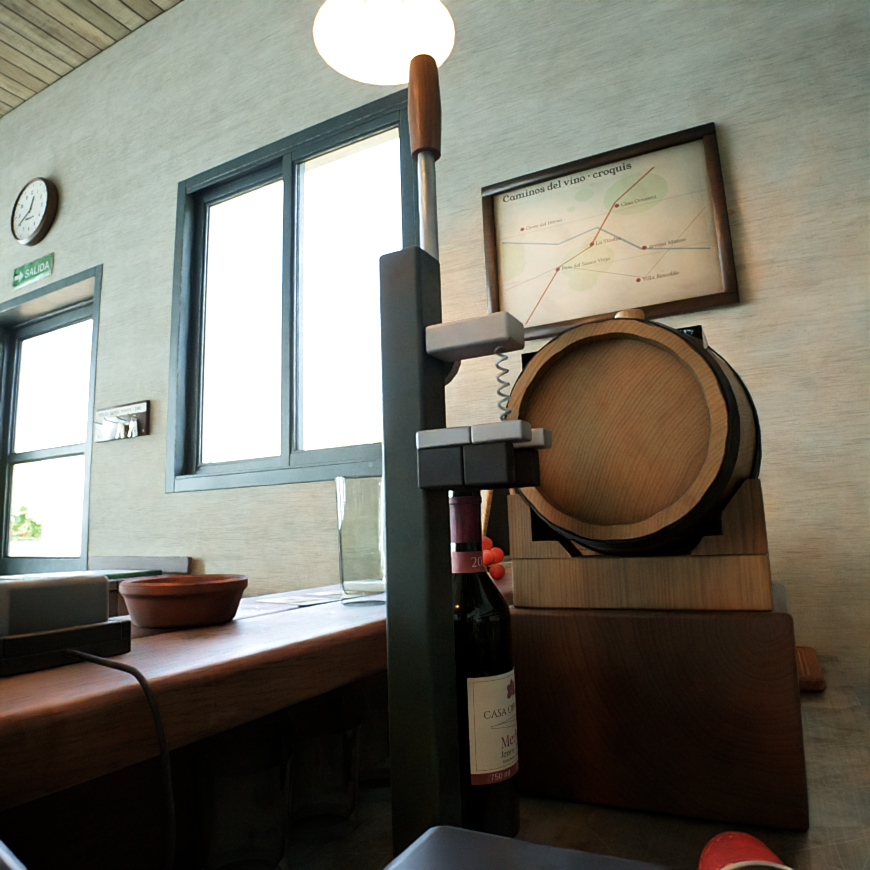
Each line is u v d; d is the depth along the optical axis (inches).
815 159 49.18
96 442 88.06
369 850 19.92
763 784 20.05
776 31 51.75
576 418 23.51
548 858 9.27
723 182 52.49
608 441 22.85
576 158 59.06
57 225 100.54
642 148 55.17
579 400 23.54
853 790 22.16
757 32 52.51
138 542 81.30
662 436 21.98
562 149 59.89
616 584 23.44
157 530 79.79
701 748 21.08
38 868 14.75
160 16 94.89
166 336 83.66
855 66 48.49
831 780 23.20
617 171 56.55
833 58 49.33
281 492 70.83
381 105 71.05
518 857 9.35
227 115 83.70
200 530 76.13
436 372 17.43
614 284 55.43
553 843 19.93
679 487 21.50
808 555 46.22
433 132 19.51
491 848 9.66
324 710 25.15
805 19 50.70
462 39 67.04
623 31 58.37
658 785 21.56
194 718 15.39
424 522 16.13
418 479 15.81
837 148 48.50
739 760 20.49
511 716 20.75
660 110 55.73
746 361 49.99
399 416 16.86
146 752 14.14
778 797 19.79
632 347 22.85
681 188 53.64
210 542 75.11
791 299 48.94
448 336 16.55
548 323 57.47
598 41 59.50
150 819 17.70
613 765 22.35
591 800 22.55
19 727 11.74
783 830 19.69
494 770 19.95
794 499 47.15
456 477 15.32
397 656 15.99
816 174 49.04
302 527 68.83
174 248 85.13
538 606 24.73
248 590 71.36
